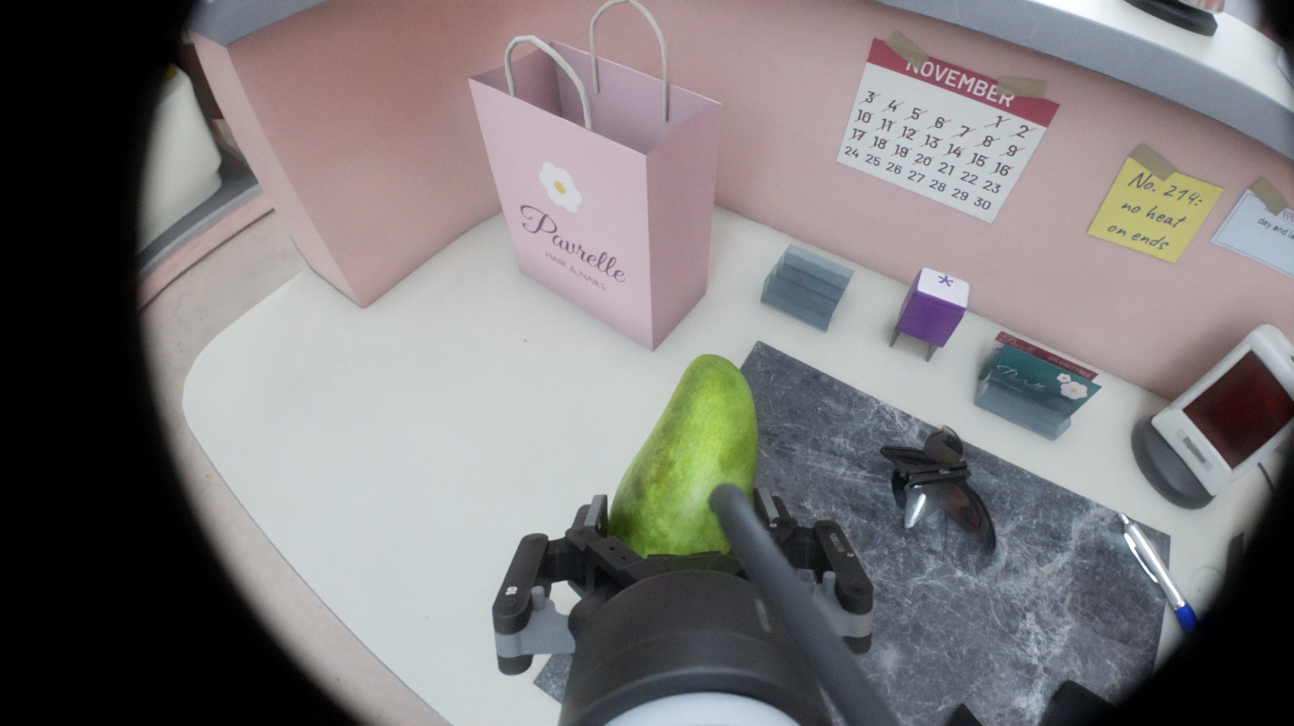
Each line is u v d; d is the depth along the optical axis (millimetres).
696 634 122
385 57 380
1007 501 378
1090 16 294
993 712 276
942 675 293
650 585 146
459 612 298
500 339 447
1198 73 273
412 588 303
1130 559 346
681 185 371
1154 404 451
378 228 438
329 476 345
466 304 470
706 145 370
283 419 370
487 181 528
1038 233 431
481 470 365
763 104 491
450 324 452
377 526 327
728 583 147
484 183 527
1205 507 377
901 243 509
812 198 530
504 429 389
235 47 278
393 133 415
